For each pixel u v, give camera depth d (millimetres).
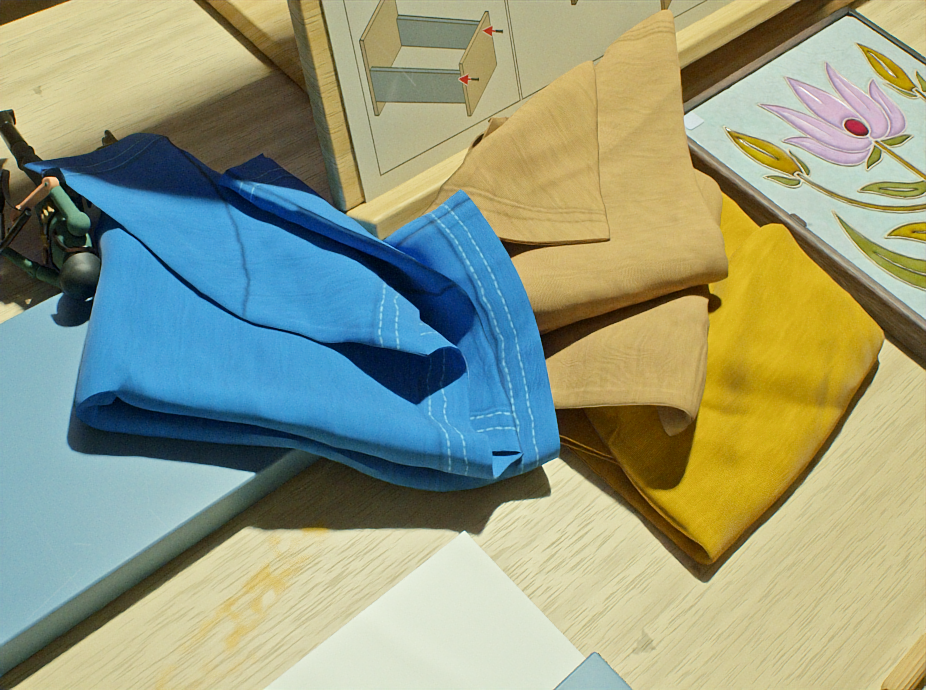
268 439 398
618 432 435
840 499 448
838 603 419
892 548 437
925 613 422
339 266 441
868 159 558
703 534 415
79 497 381
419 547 407
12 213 439
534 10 511
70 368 411
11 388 402
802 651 405
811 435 449
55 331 420
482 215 449
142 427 394
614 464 439
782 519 438
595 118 495
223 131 522
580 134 489
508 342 439
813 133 564
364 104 461
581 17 531
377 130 468
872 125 575
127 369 389
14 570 362
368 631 379
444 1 477
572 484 433
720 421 436
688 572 418
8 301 446
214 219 450
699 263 448
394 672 372
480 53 496
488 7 493
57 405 401
